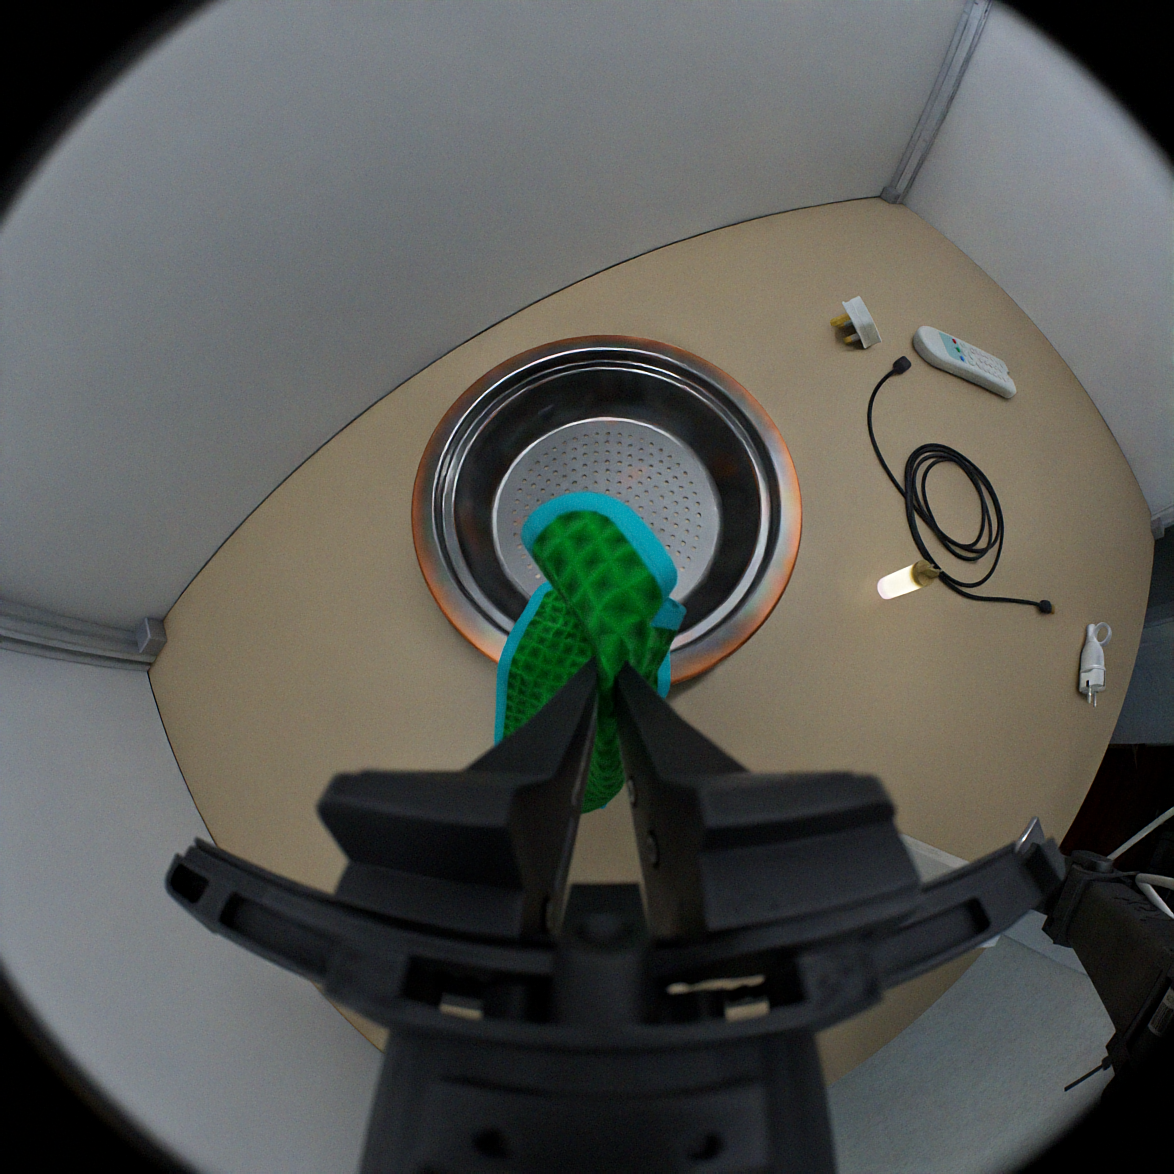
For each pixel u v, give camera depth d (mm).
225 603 303
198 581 309
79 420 118
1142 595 277
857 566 298
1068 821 228
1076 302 271
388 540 310
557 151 213
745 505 285
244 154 88
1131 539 296
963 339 358
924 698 274
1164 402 189
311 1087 117
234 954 179
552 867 71
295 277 187
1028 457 321
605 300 358
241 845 255
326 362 266
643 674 138
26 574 122
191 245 111
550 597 259
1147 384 211
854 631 287
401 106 122
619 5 91
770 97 208
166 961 114
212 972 145
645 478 313
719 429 289
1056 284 287
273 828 261
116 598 231
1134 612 273
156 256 97
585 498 121
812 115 240
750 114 229
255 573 308
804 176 347
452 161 181
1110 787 836
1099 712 252
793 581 296
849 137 285
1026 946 293
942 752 263
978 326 367
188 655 293
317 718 282
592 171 246
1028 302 367
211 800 264
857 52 134
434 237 233
